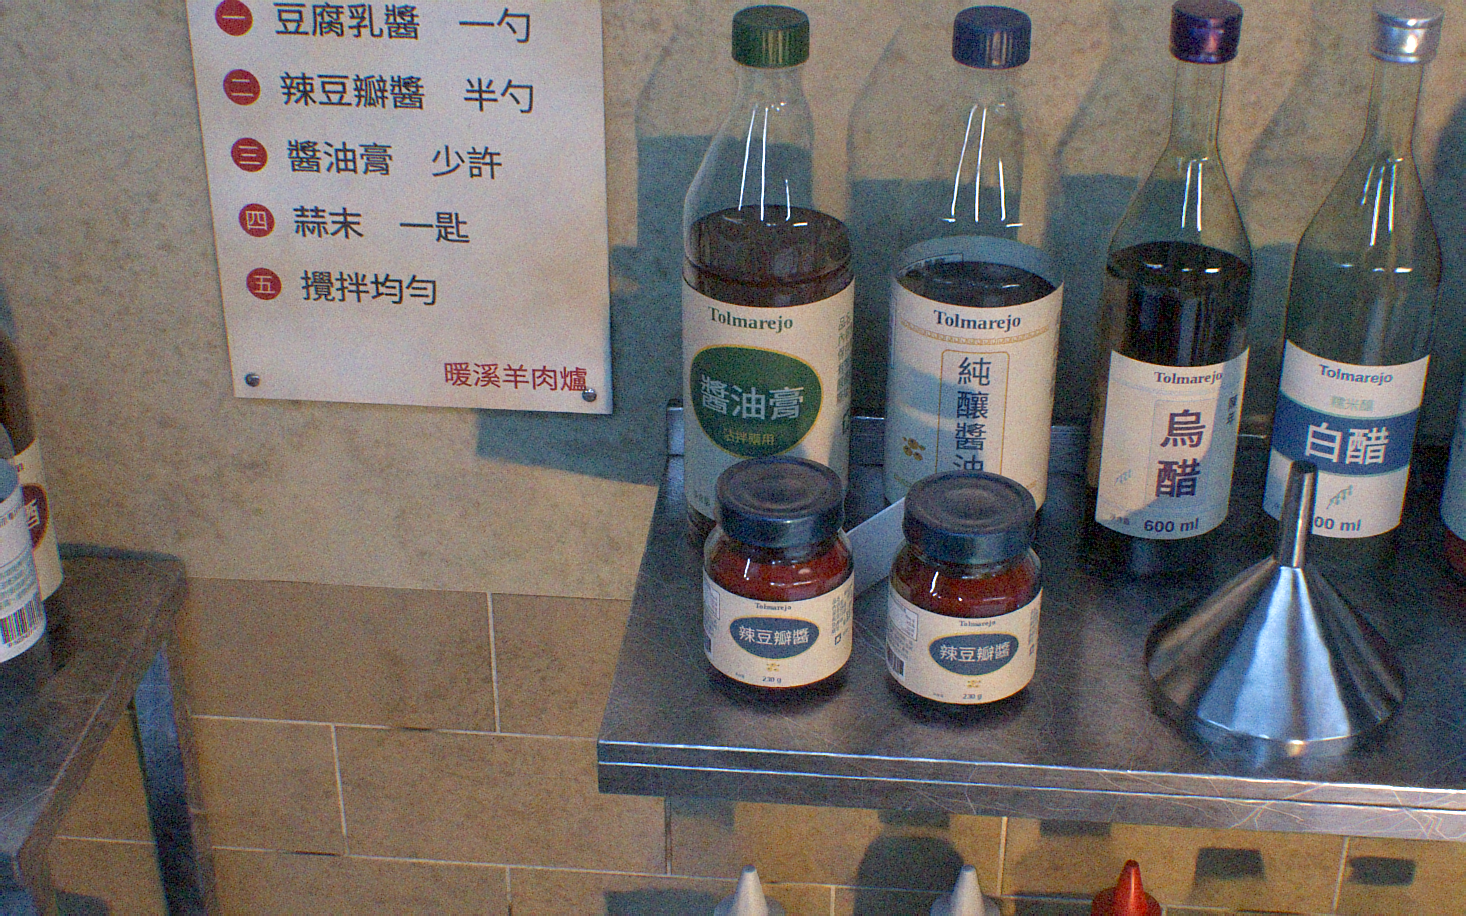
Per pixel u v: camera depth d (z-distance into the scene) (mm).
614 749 992
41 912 1098
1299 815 979
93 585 1260
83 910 1437
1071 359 1177
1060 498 1177
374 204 1158
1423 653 1055
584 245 1160
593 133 1128
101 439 1253
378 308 1189
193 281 1197
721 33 1102
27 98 1150
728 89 1117
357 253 1174
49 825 1096
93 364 1228
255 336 1204
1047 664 1045
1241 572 1021
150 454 1255
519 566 1273
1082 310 1162
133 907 1432
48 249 1194
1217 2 999
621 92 1122
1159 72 1093
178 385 1231
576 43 1105
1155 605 1089
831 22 1094
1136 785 978
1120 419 1070
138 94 1144
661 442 1224
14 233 1191
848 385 1090
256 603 1302
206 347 1217
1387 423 1064
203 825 1350
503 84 1119
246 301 1194
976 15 1012
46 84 1145
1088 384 1184
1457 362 1159
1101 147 1116
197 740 1358
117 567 1277
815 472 1012
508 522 1258
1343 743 984
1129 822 989
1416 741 995
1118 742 993
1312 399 1066
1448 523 1105
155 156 1161
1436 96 1088
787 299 1036
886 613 1081
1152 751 987
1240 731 984
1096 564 1121
